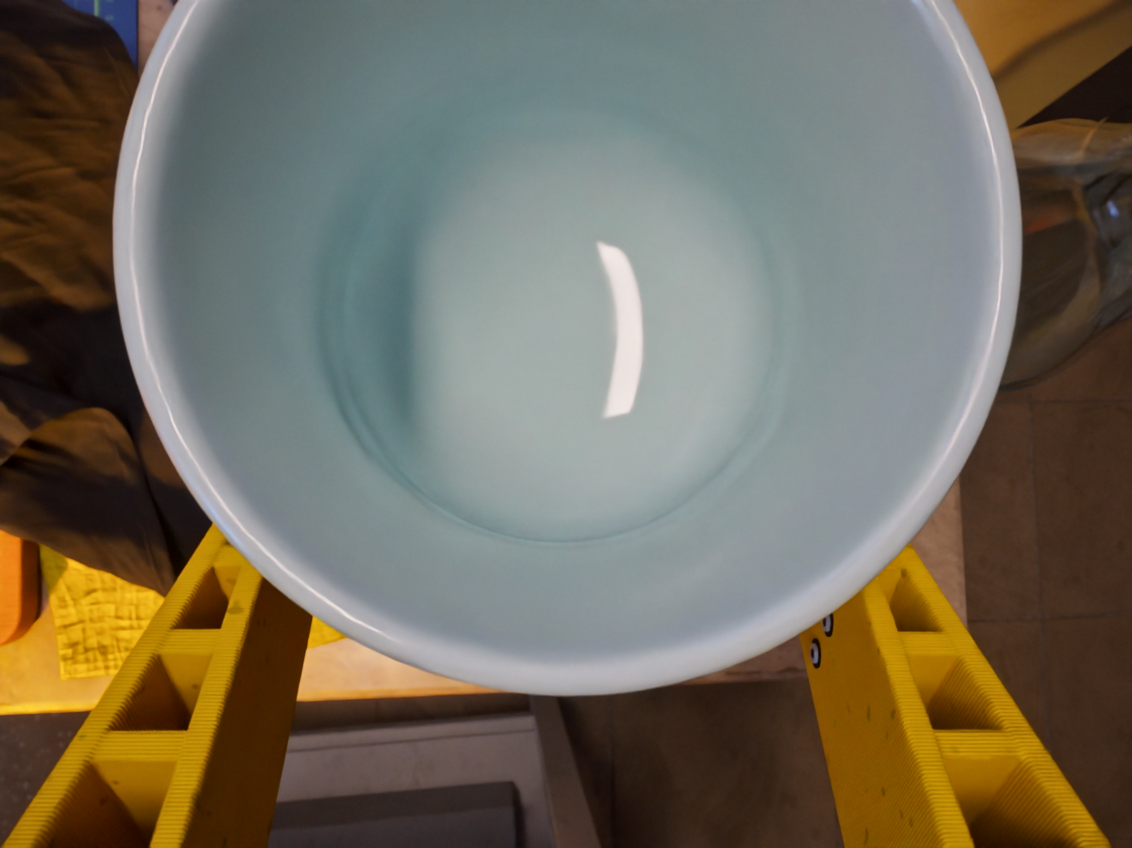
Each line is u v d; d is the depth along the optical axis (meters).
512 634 0.086
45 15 0.388
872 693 0.097
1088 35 0.328
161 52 0.080
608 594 0.095
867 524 0.084
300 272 0.111
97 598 0.464
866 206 0.100
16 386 0.431
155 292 0.081
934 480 0.082
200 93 0.083
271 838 1.019
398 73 0.109
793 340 0.130
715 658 0.082
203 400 0.083
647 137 0.151
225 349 0.090
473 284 0.163
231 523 0.080
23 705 0.461
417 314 0.161
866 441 0.093
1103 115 1.285
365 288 0.153
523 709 1.366
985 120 0.082
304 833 1.022
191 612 0.097
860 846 0.099
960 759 0.086
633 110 0.142
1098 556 1.454
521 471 0.162
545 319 0.165
